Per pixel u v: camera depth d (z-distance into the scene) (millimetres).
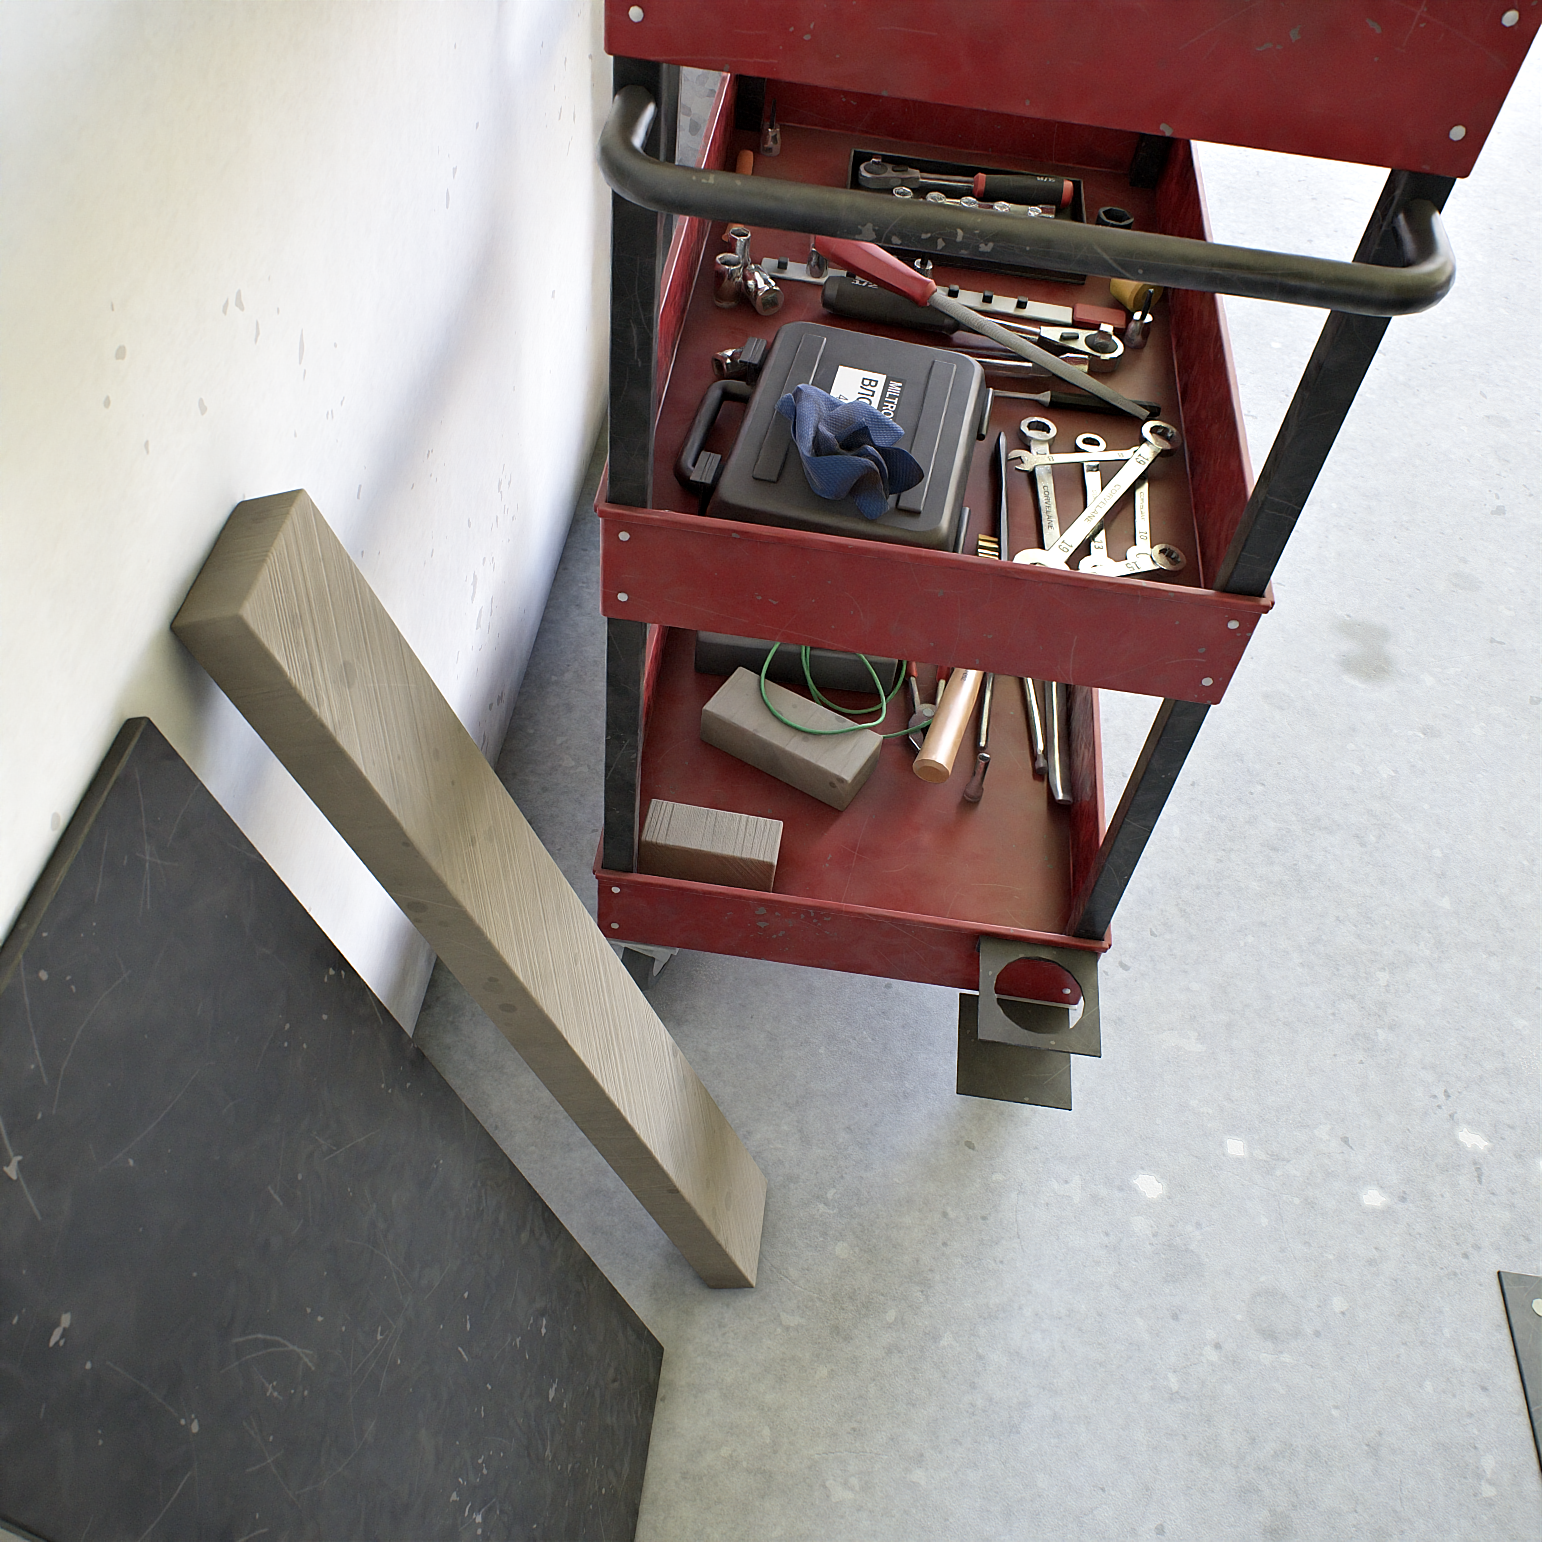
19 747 573
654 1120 1056
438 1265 855
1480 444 2124
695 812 1302
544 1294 983
